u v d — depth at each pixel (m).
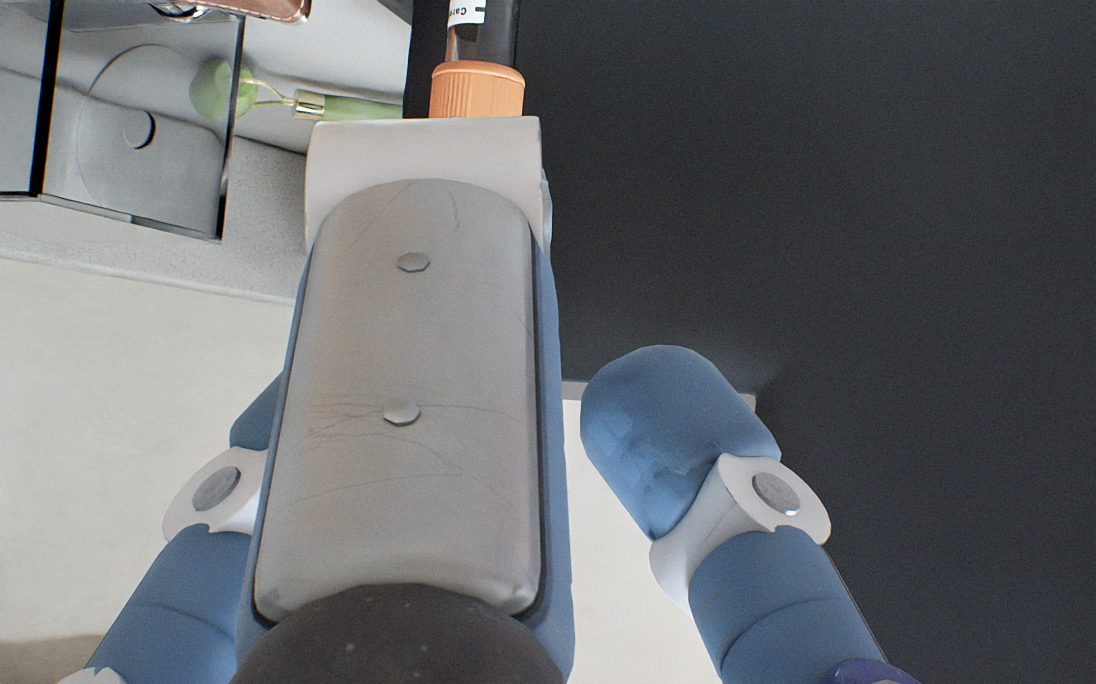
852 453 0.315
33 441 0.614
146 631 0.151
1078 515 0.298
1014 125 0.313
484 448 0.082
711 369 0.185
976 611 0.303
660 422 0.177
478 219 0.101
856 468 0.315
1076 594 0.297
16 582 0.609
